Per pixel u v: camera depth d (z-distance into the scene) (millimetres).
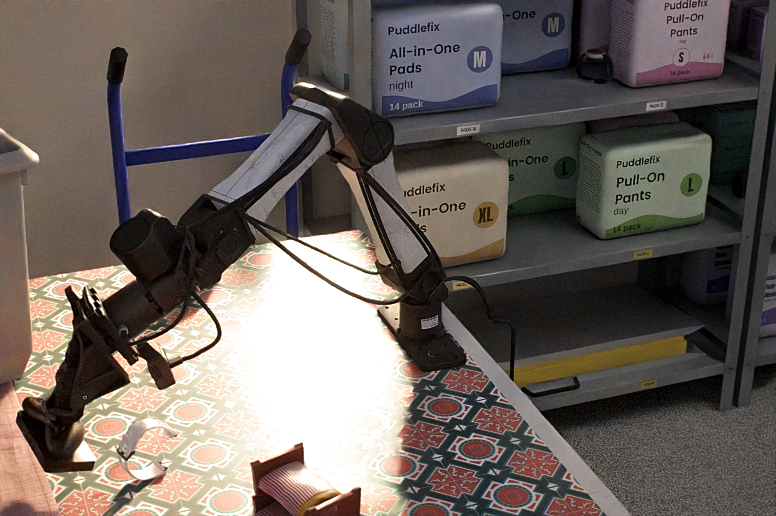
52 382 1813
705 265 3445
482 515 1531
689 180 3022
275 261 2172
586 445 3134
